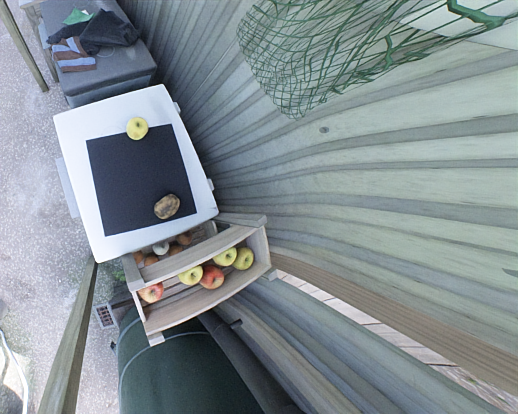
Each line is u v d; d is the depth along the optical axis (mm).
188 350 445
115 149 631
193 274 437
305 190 342
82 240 1344
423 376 243
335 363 314
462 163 204
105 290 1254
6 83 1670
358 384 301
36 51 1760
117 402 1010
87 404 1008
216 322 409
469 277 238
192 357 417
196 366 392
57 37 712
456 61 187
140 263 764
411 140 208
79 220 1379
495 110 195
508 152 189
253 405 357
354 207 254
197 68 665
